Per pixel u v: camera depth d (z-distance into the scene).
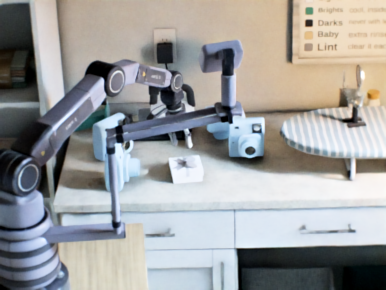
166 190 2.777
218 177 2.836
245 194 2.745
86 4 3.063
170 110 2.725
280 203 2.719
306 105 3.220
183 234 2.773
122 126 2.222
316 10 3.059
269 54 3.138
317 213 2.740
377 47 3.114
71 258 2.545
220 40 3.117
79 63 3.155
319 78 3.176
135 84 3.188
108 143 2.182
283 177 2.825
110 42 3.122
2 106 2.816
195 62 3.152
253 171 2.862
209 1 3.058
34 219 2.274
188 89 3.027
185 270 2.838
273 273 3.405
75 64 3.157
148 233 2.772
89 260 2.535
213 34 3.108
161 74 2.615
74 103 2.349
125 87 3.193
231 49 2.144
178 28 3.099
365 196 2.715
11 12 3.055
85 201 2.734
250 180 2.815
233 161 2.920
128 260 2.531
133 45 3.126
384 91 3.195
